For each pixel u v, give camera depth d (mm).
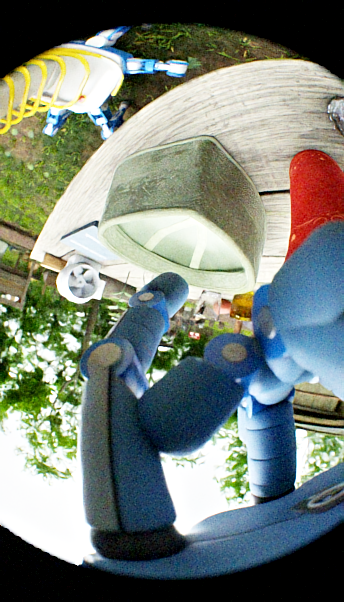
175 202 106
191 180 101
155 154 116
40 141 559
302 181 71
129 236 232
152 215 115
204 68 180
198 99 61
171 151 109
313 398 2160
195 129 91
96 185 186
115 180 142
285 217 160
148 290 79
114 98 363
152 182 115
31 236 2537
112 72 133
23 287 2384
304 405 2223
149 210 114
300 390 2368
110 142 114
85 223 306
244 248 137
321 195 58
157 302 69
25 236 2577
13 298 2297
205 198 105
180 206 105
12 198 1224
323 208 56
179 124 89
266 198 145
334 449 6932
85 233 324
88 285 606
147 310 65
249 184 128
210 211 108
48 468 5381
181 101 65
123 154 131
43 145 604
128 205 127
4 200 1240
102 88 196
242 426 50
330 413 1782
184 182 103
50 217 293
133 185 125
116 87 201
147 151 120
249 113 61
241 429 51
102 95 223
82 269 609
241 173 119
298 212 75
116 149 124
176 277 86
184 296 86
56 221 311
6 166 692
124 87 301
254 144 89
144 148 121
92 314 10829
